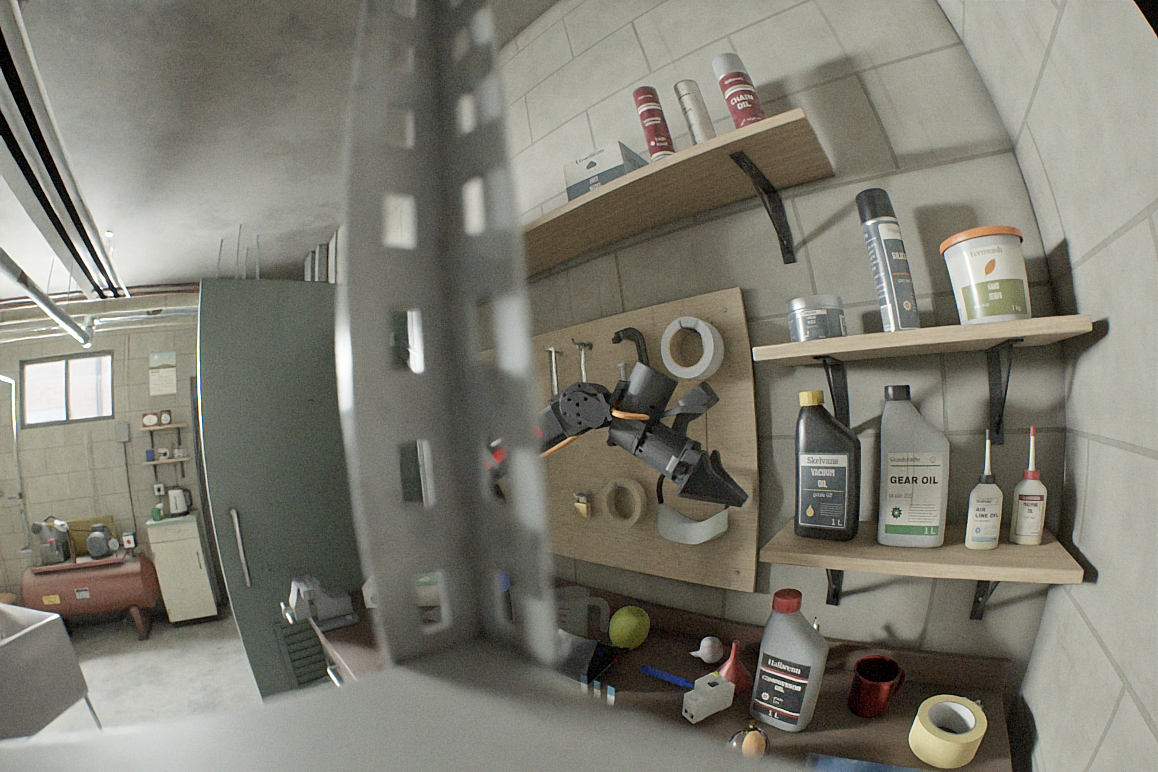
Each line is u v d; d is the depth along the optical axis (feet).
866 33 1.222
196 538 8.955
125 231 5.598
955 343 1.097
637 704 2.164
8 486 6.202
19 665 2.683
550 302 3.773
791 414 2.253
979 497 1.100
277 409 4.605
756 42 1.801
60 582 6.187
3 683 2.322
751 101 1.673
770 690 1.687
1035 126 0.589
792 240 2.067
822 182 1.812
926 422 1.326
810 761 1.262
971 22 0.636
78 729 3.738
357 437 0.369
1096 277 0.522
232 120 4.028
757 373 2.408
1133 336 0.382
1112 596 0.441
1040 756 0.555
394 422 0.392
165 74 2.722
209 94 3.367
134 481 8.875
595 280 3.349
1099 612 0.493
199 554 8.967
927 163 1.264
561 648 2.611
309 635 4.647
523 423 0.356
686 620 2.861
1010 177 0.906
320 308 4.985
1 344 6.006
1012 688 0.995
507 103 3.870
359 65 0.350
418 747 0.249
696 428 2.737
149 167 4.224
